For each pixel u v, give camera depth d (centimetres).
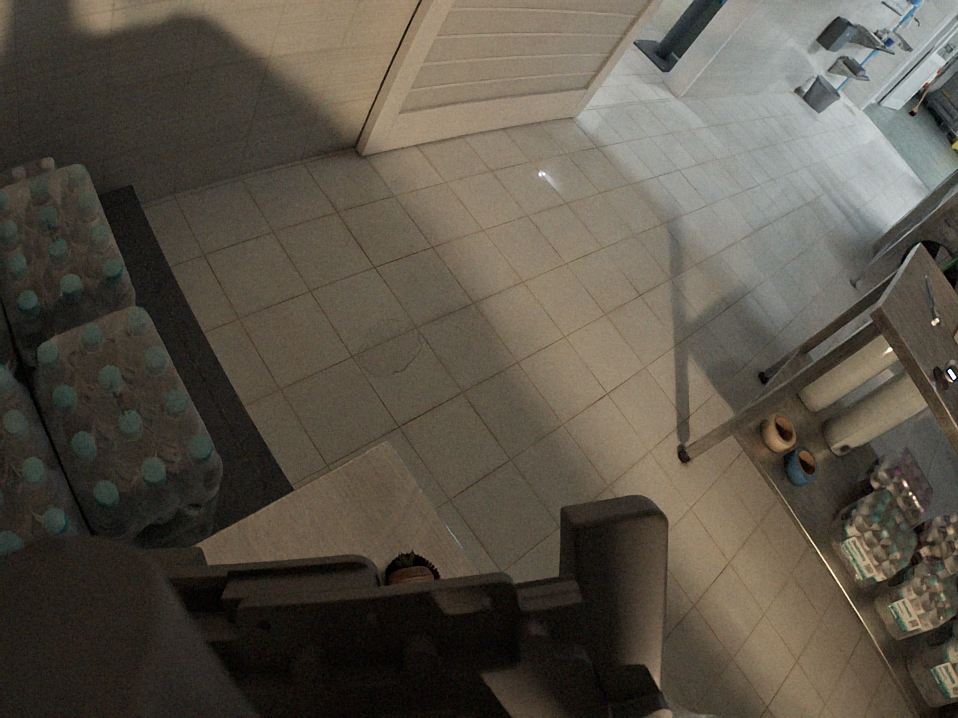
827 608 185.9
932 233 266.9
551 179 228.8
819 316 273.2
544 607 11.0
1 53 83.2
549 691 10.7
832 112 478.1
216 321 144.4
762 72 365.3
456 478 152.9
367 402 152.4
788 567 186.7
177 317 125.9
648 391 196.3
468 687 10.4
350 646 10.6
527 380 177.3
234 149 157.5
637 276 222.4
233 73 133.6
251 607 10.2
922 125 745.4
